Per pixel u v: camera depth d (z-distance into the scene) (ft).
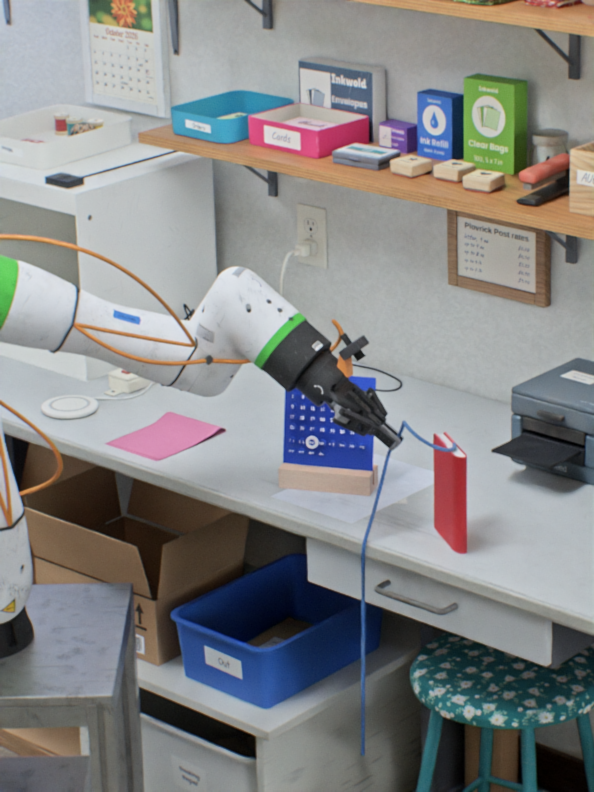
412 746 13.553
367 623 13.057
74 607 12.066
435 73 12.690
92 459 12.471
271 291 11.227
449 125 12.461
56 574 13.436
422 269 13.163
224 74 13.770
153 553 13.969
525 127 12.264
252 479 12.010
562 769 13.492
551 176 11.803
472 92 12.273
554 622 10.704
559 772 13.515
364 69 12.875
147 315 11.354
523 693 11.551
